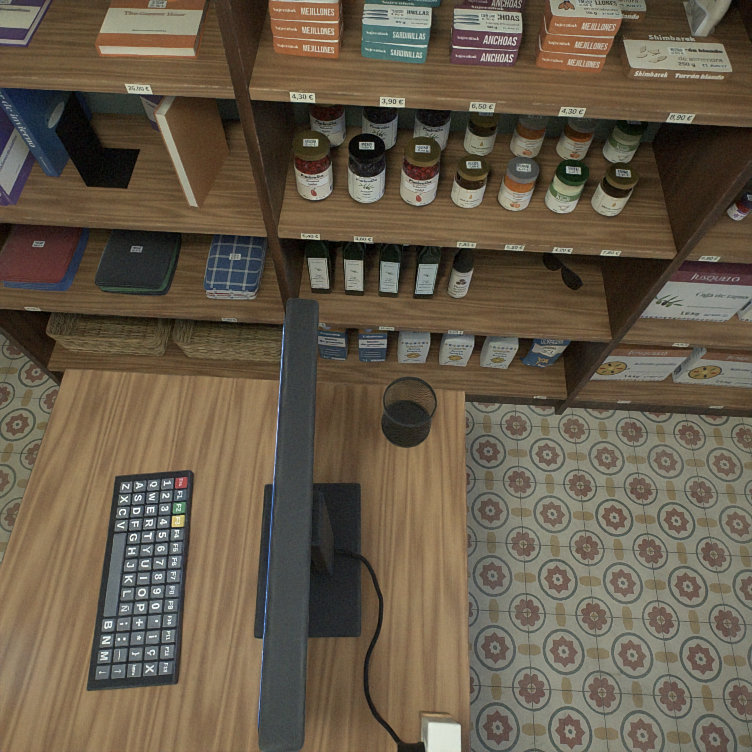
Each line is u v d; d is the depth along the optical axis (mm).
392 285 1521
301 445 523
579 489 1879
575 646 1668
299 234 1222
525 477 1893
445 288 1596
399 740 740
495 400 1987
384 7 918
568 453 1934
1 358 2051
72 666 780
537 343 1792
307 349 568
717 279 1399
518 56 962
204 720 755
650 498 1870
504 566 1765
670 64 928
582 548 1794
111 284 1518
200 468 909
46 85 926
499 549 1788
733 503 1868
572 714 1590
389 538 866
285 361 559
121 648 777
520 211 1255
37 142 1188
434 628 811
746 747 1562
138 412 949
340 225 1227
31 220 1226
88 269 1600
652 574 1763
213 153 1240
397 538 866
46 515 871
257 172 1066
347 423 948
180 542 833
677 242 1214
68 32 967
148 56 940
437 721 666
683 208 1197
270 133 1096
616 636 1682
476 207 1257
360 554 844
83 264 1607
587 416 1996
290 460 515
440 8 1018
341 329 1754
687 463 1926
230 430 938
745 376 1831
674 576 1761
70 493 886
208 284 1532
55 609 812
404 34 907
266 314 1545
